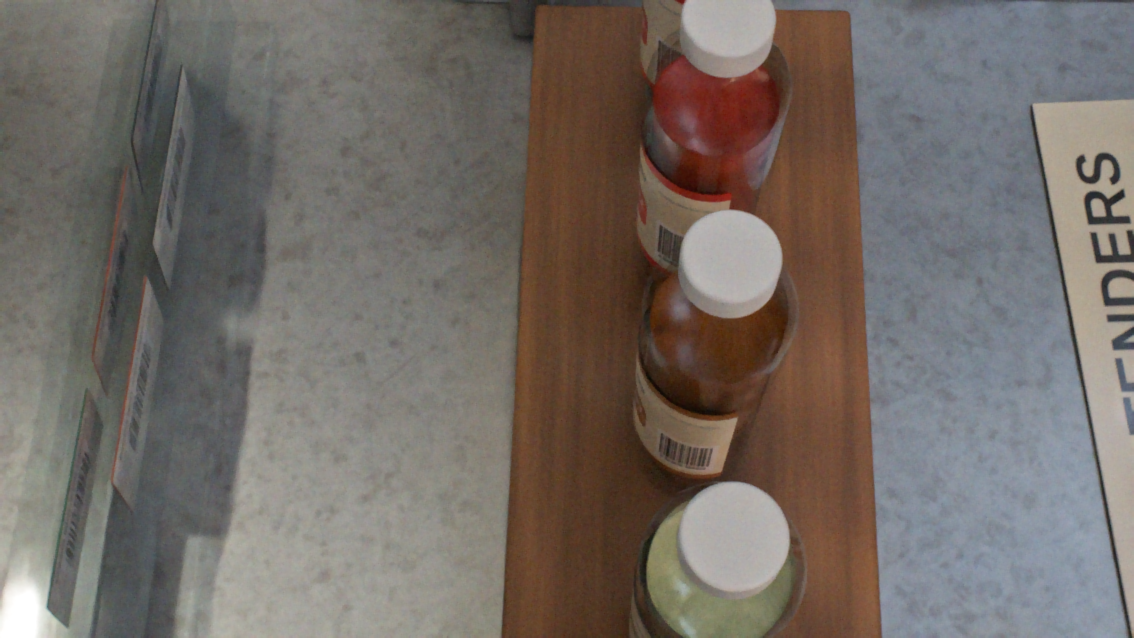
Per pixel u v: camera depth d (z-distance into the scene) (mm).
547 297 568
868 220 648
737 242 375
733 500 347
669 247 507
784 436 544
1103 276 631
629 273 572
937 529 590
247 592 584
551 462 541
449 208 653
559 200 586
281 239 649
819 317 563
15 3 703
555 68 611
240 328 631
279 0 701
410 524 595
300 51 689
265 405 617
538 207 584
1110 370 614
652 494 535
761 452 541
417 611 580
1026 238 643
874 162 659
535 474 539
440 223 650
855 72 679
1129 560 581
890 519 592
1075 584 580
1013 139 663
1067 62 679
